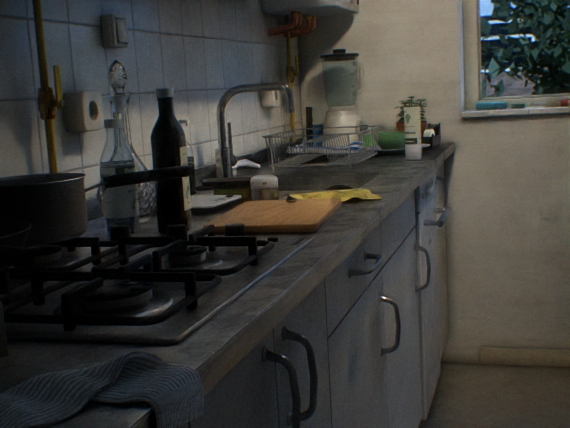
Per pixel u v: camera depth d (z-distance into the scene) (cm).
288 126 329.6
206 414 92.1
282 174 253.0
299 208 168.4
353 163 252.9
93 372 75.1
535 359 338.1
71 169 175.0
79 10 178.7
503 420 287.5
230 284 110.4
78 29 178.2
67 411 69.0
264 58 301.2
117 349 86.9
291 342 124.4
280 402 118.7
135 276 100.7
